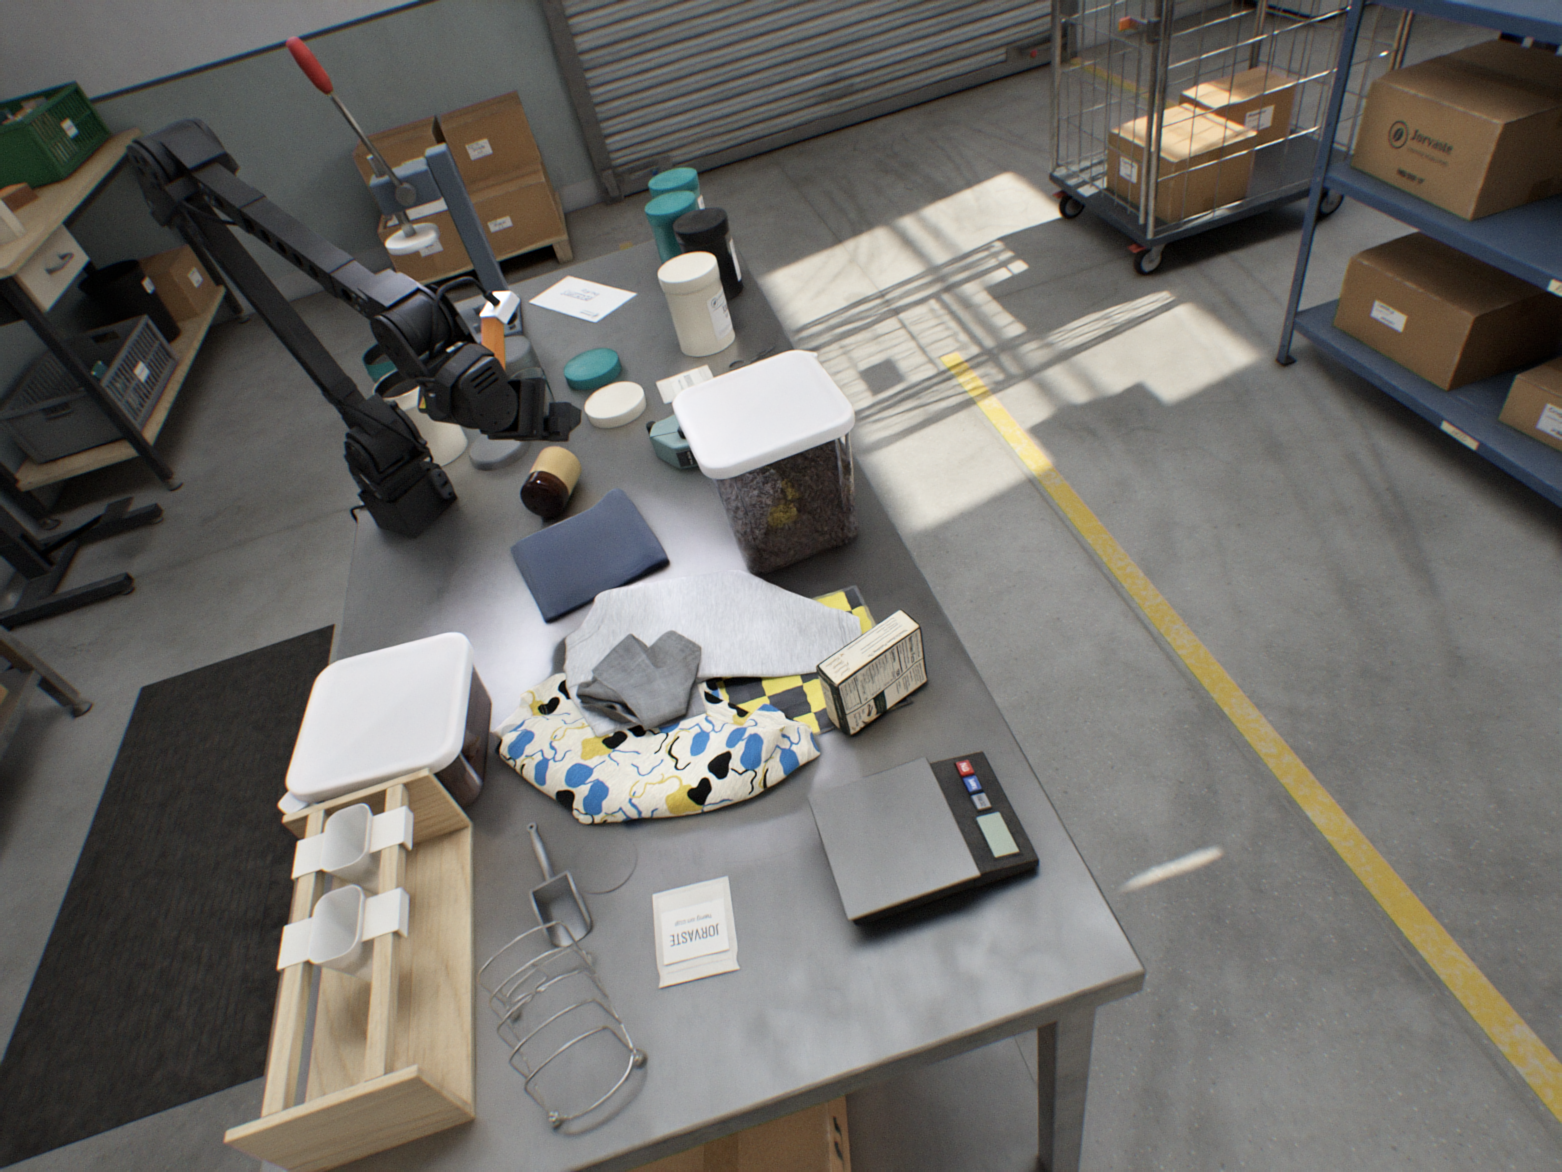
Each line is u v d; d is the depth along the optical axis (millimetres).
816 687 1003
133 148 1038
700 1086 738
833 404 1051
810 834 879
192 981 1946
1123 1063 1481
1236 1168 1355
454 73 4219
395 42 4090
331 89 1473
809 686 1006
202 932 2029
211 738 2470
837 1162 1169
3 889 2261
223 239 1164
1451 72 2049
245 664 2663
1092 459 2528
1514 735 1728
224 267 1096
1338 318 2449
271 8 3914
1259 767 1790
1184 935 1600
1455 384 2193
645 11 4185
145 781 2407
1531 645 1851
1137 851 1724
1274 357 2673
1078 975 737
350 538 3031
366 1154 752
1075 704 1982
